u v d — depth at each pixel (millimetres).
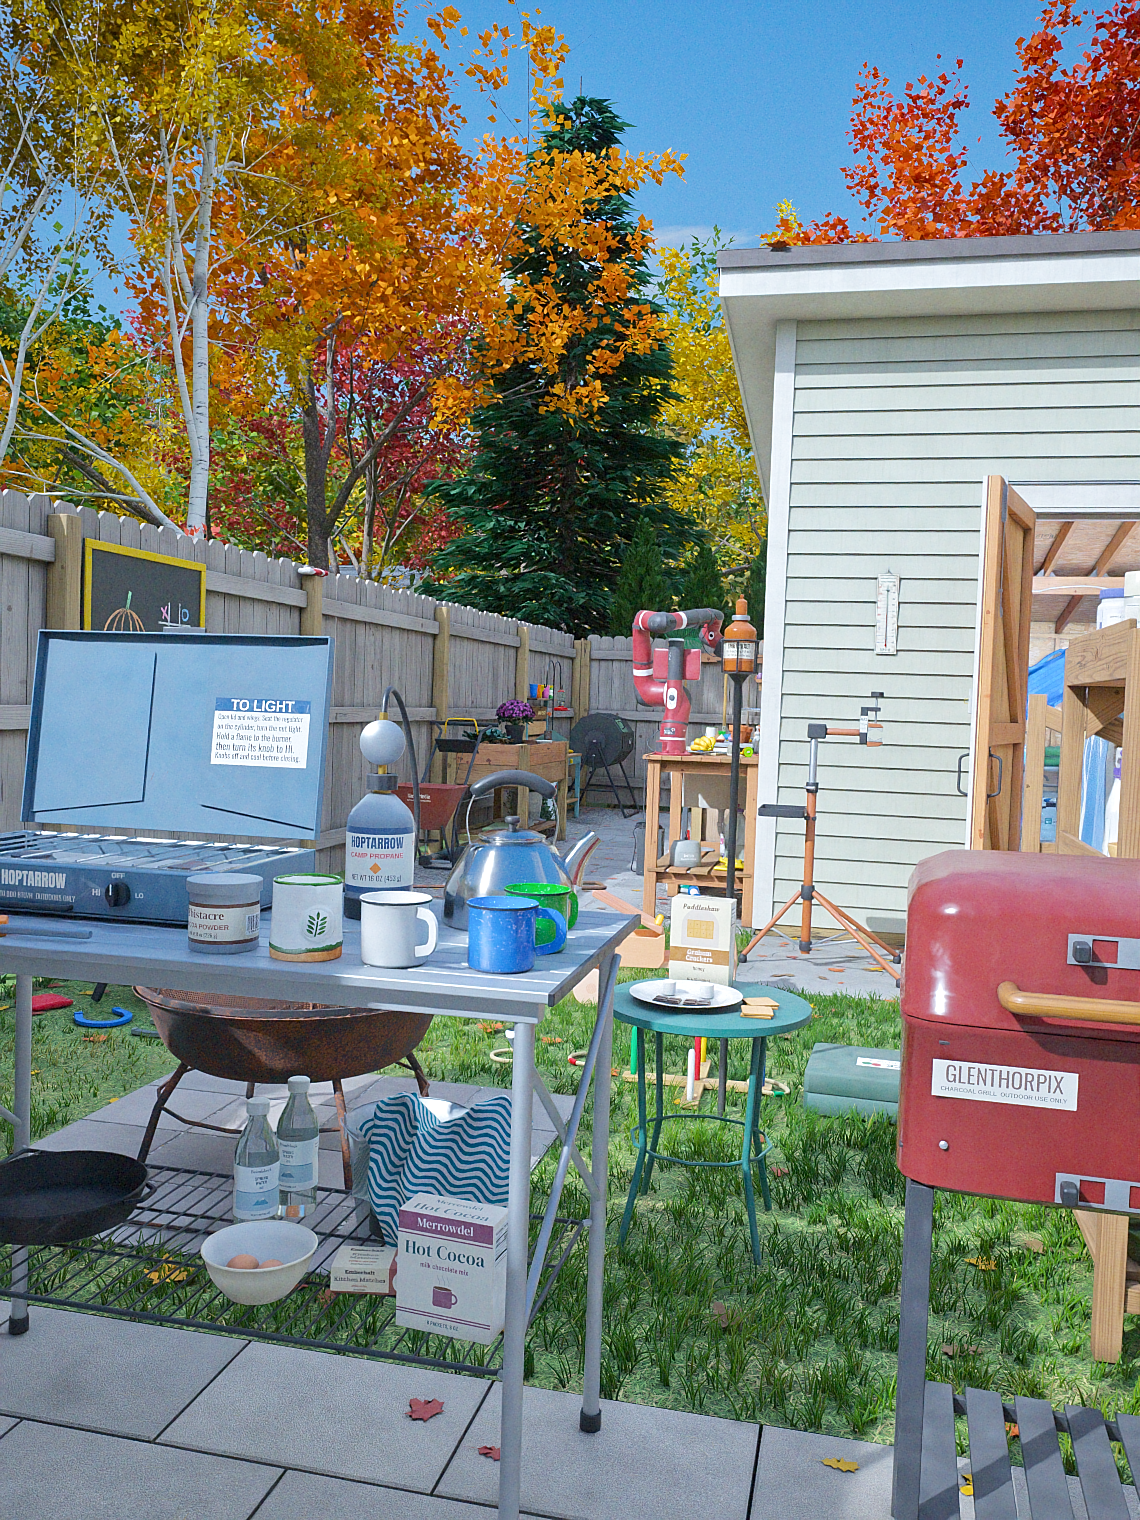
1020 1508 1754
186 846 1923
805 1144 3140
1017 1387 2023
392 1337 2168
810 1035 4175
